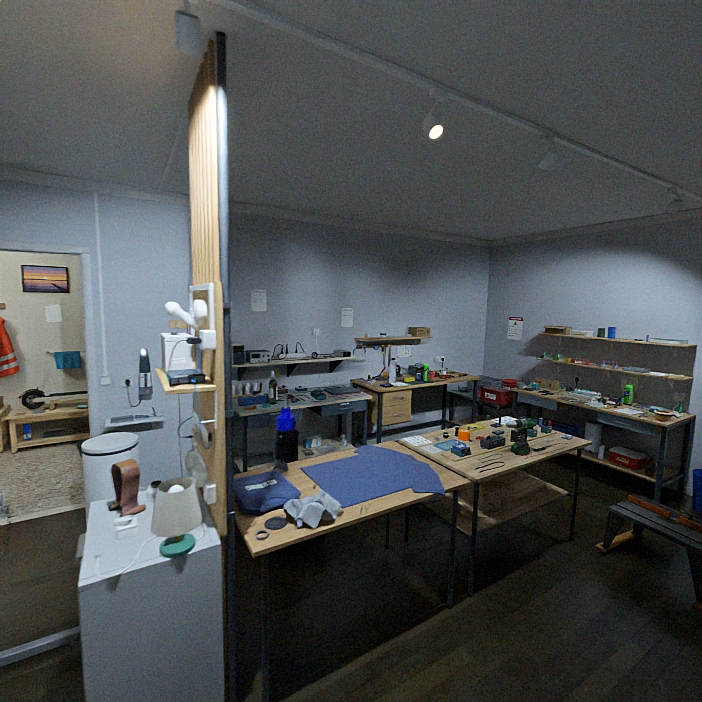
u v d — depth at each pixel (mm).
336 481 2022
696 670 1808
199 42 1052
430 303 4824
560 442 2679
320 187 2934
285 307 3825
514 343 5021
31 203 2740
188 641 1408
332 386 4137
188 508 1347
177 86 1579
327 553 2598
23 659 1799
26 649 1744
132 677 1320
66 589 2234
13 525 2847
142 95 1654
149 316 3207
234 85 1563
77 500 3214
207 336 1365
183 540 1408
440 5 1124
